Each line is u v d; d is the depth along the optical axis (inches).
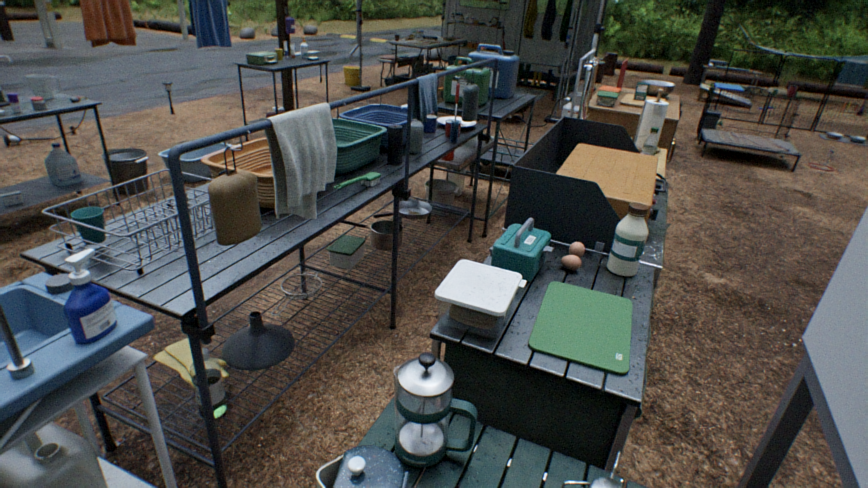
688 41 502.66
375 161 87.07
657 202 74.54
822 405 42.40
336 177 78.68
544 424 43.03
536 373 39.81
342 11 691.72
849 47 430.93
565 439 42.88
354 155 80.12
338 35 567.14
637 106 115.45
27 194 120.44
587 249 59.01
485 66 135.55
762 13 533.52
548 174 57.39
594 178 65.74
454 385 45.76
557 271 53.66
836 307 42.98
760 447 53.33
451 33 383.61
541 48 362.79
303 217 64.78
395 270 88.87
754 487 54.38
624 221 52.10
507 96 137.42
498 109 125.39
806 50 462.82
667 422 78.52
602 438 41.42
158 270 51.09
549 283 50.69
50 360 34.83
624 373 39.43
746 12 545.12
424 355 32.90
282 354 71.57
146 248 54.86
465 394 45.59
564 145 86.76
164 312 45.62
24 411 33.23
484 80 123.75
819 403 43.01
